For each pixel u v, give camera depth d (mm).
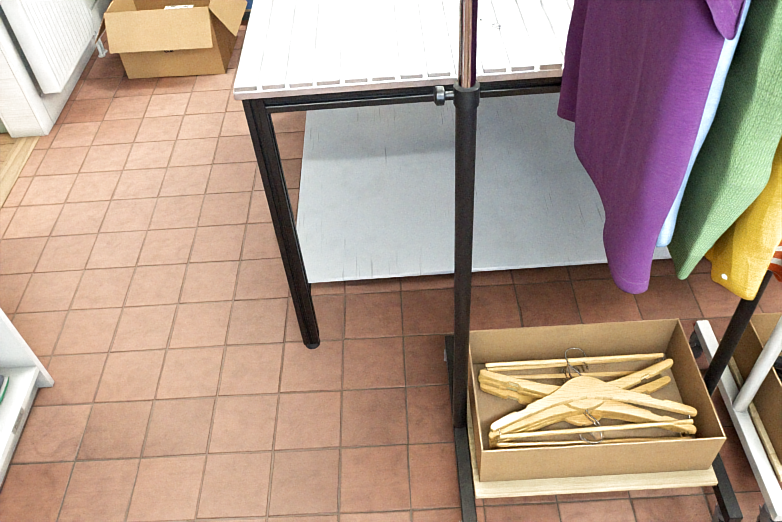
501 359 1624
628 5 808
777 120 683
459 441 1514
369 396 1759
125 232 2245
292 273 1659
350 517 1543
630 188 817
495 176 1966
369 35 1394
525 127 2117
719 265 898
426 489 1578
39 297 2068
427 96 1309
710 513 1501
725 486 1406
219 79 2866
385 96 1313
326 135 2152
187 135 2602
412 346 1859
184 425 1733
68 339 1949
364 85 1275
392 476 1604
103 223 2285
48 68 2529
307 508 1564
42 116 2624
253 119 1332
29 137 2653
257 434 1704
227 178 2408
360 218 1878
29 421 1767
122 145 2583
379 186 1966
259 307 1988
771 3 626
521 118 2151
